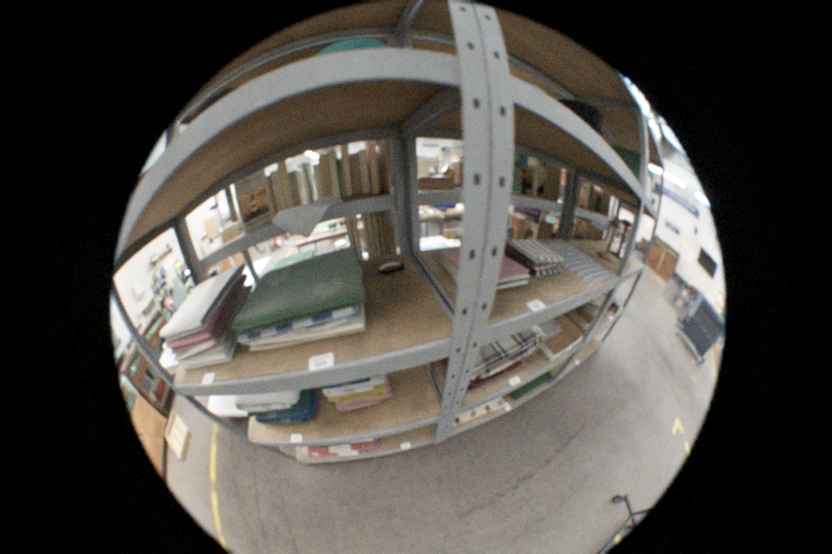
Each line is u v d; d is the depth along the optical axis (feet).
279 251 12.879
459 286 0.905
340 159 1.925
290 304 1.019
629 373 3.409
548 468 2.361
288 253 12.068
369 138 1.276
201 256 9.578
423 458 3.008
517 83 0.325
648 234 10.981
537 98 0.371
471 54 0.228
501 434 3.236
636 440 1.724
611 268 1.996
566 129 0.477
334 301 1.042
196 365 0.847
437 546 1.448
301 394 1.887
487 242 0.798
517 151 1.632
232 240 1.511
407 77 0.305
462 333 1.133
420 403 2.237
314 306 1.011
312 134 0.955
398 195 1.760
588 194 2.766
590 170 1.491
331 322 1.134
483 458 2.887
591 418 2.902
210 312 0.839
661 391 2.220
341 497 2.232
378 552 1.300
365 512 2.037
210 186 0.812
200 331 0.775
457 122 1.107
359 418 2.069
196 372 0.815
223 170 0.698
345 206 1.745
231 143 0.409
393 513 2.069
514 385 2.311
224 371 0.898
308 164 1.908
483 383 2.343
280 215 1.525
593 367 4.022
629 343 4.300
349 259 1.463
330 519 1.773
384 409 2.178
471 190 0.632
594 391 3.440
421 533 1.713
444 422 2.255
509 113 0.431
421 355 1.160
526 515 1.662
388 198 1.833
